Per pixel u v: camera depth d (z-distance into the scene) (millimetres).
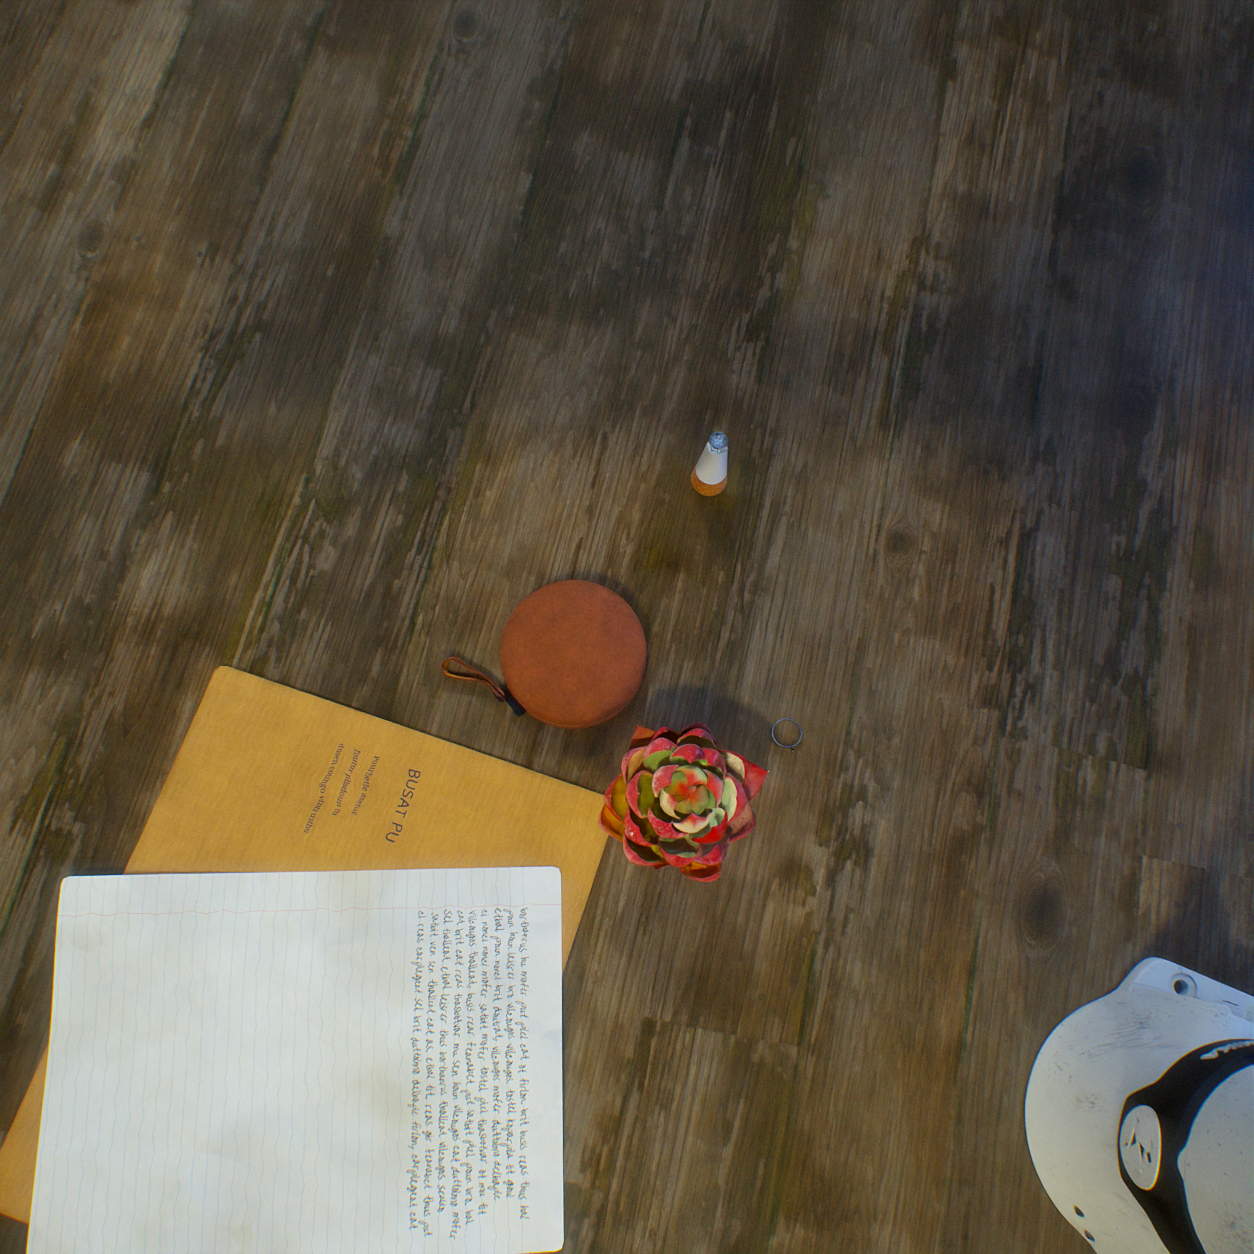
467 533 683
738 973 616
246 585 670
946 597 678
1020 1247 581
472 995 602
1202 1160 452
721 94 775
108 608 665
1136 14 802
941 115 774
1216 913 630
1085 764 652
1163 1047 534
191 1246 569
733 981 615
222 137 756
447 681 657
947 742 654
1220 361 727
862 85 780
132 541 676
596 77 777
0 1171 577
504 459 696
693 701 657
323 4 789
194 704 650
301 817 629
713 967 616
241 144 755
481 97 770
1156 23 800
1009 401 715
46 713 647
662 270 736
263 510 684
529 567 677
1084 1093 558
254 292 725
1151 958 620
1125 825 643
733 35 789
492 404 707
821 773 647
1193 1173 457
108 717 647
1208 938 626
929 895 629
